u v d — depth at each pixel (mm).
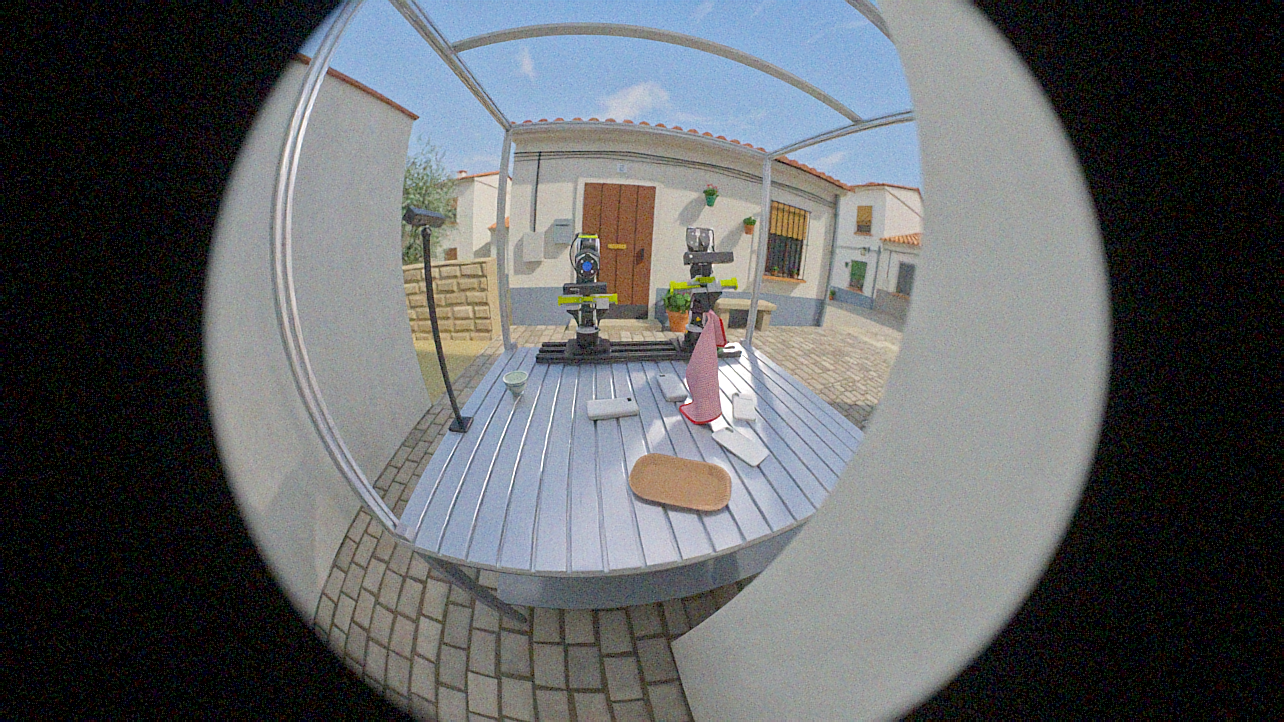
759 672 103
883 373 2749
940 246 66
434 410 1549
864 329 5048
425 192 4921
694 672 251
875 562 73
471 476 404
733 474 503
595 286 691
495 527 314
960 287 58
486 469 434
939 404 68
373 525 510
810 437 609
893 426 93
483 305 2936
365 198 715
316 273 461
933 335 74
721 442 592
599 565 293
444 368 480
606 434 612
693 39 332
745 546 350
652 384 869
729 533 361
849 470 117
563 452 533
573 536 338
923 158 61
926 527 54
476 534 287
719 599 660
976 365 50
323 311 538
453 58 235
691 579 618
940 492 54
